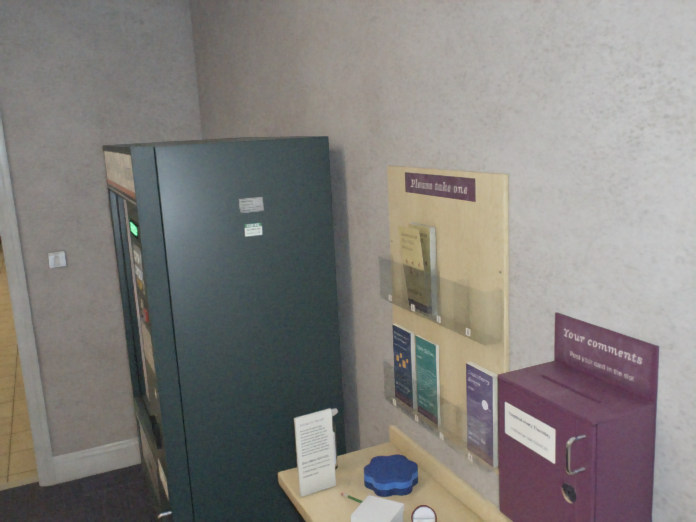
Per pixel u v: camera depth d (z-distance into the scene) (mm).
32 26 3253
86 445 3681
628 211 1064
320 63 2089
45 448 3572
